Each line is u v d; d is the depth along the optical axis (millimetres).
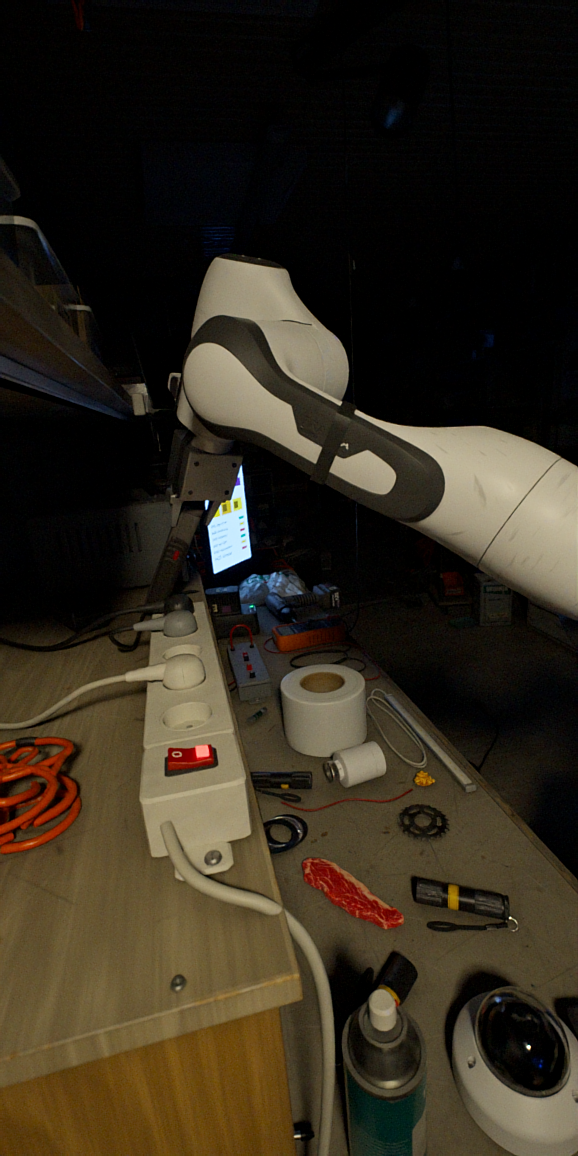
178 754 355
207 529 1676
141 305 3414
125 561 913
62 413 973
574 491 389
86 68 1432
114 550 904
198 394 448
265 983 258
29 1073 240
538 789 1933
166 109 1646
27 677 621
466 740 2254
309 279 3753
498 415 4056
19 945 288
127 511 891
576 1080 421
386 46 1450
